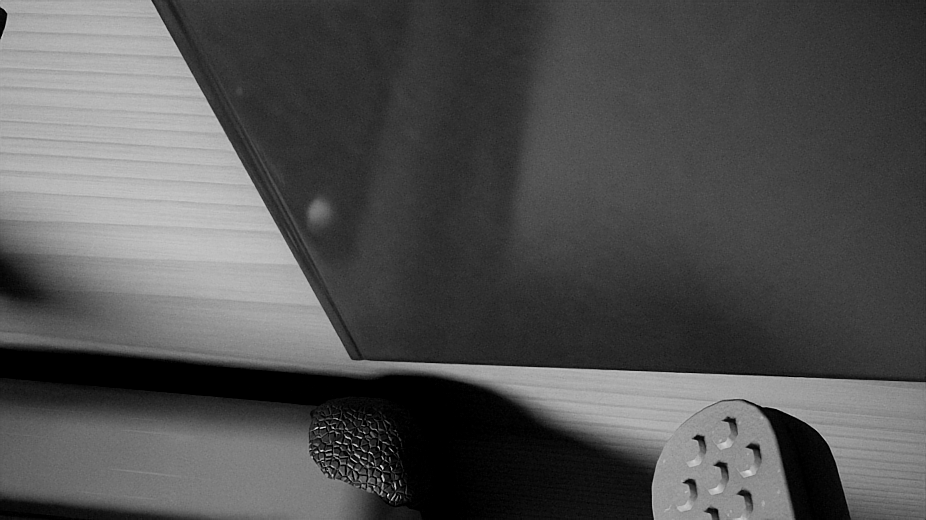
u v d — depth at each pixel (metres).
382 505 0.245
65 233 0.227
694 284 0.194
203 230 0.219
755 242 0.180
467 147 0.168
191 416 0.256
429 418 0.288
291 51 0.154
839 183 0.164
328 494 0.243
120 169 0.204
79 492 0.247
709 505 0.111
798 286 0.190
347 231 0.193
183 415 0.257
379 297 0.213
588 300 0.204
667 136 0.160
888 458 0.273
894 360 0.209
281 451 0.249
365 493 0.244
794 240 0.178
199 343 0.265
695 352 0.216
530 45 0.147
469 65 0.152
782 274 0.188
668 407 0.264
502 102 0.158
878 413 0.252
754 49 0.142
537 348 0.223
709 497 0.111
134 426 0.255
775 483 0.105
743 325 0.204
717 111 0.154
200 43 0.155
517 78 0.153
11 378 0.272
